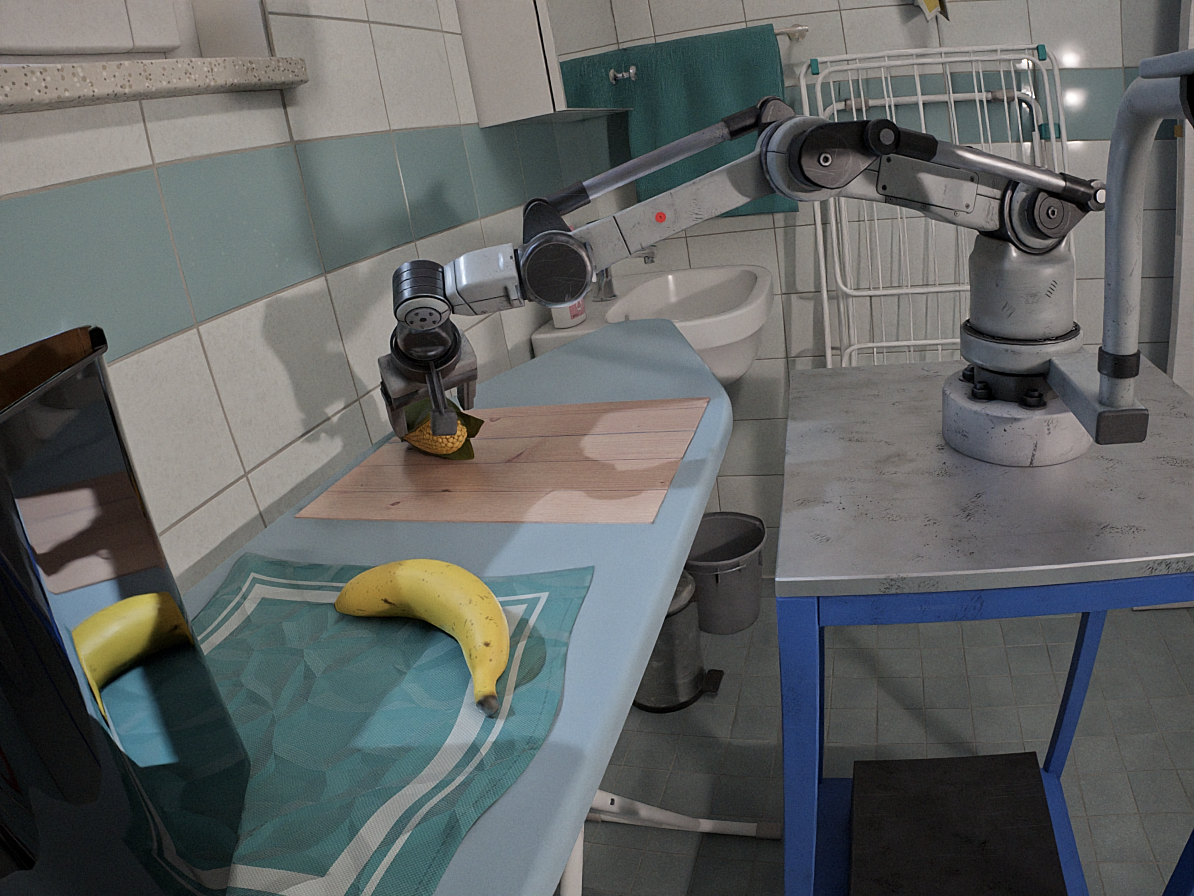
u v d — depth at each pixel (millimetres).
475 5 1047
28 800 175
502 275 506
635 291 1533
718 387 752
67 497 209
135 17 601
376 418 877
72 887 189
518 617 436
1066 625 1479
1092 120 1242
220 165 635
